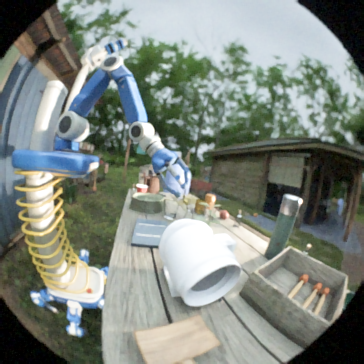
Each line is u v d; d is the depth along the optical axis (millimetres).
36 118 260
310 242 974
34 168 256
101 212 2061
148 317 152
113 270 261
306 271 197
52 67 637
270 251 365
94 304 377
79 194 2608
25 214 723
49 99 272
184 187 429
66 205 1807
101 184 4078
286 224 337
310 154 2065
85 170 380
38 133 280
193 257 193
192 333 97
